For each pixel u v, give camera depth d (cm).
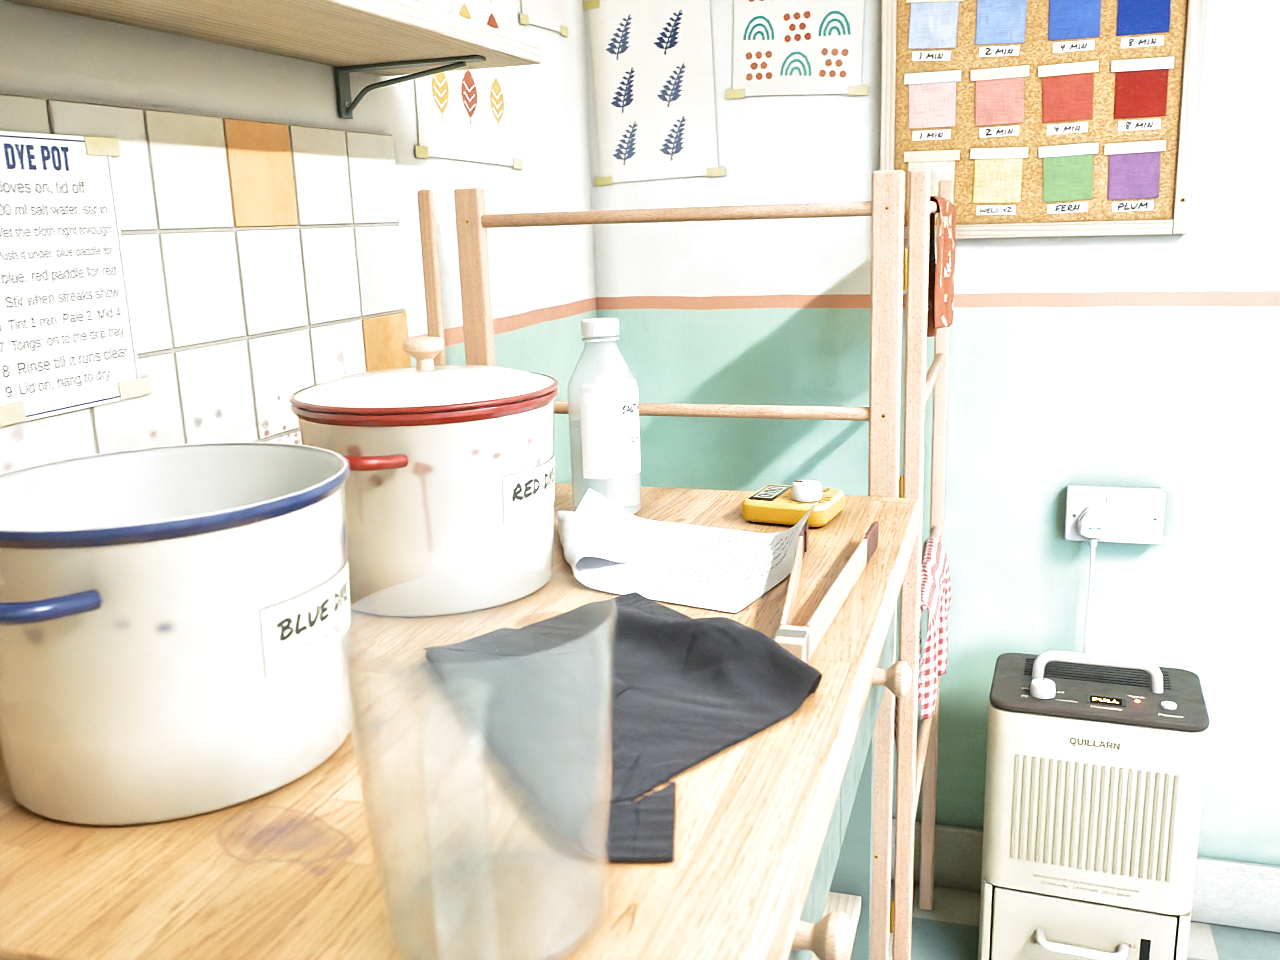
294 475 74.5
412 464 86.6
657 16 185.8
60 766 58.9
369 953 48.8
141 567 56.1
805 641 76.6
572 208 188.4
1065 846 166.0
